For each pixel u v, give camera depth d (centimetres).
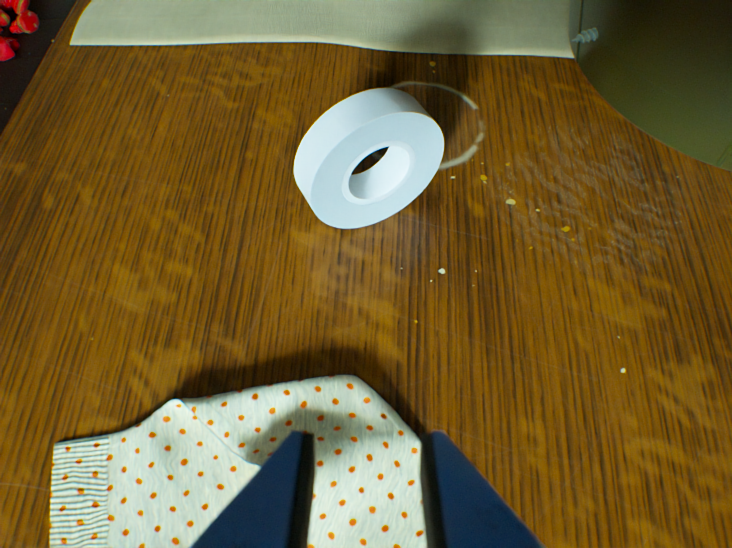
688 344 29.7
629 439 27.1
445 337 30.1
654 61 33.0
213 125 38.4
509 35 43.0
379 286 31.8
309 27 43.7
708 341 29.7
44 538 25.0
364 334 30.3
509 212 34.3
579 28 38.4
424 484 10.6
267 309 31.1
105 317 31.0
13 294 31.8
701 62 30.7
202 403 27.4
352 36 42.9
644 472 26.3
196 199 35.1
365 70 41.1
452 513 9.5
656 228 33.6
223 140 37.7
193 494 25.9
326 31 43.3
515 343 29.9
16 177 36.5
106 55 42.9
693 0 28.4
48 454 27.0
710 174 35.8
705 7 28.2
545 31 43.4
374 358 29.6
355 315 30.9
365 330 30.4
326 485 24.6
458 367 29.3
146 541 24.7
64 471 26.3
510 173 35.9
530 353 29.6
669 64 32.3
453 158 36.6
